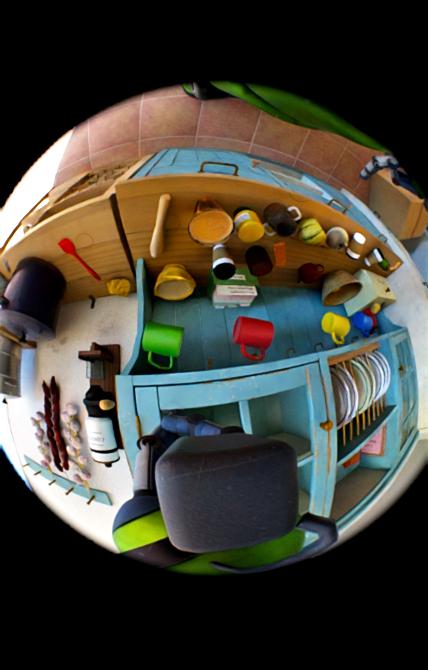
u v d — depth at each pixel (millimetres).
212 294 628
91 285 514
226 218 285
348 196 771
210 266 574
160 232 365
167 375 293
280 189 296
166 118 310
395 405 361
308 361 350
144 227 363
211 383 301
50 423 334
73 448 323
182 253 491
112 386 484
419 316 457
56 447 308
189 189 286
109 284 523
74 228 270
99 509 237
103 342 551
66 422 366
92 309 588
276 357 622
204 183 276
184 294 585
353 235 419
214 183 279
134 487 52
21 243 177
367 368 415
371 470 340
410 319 537
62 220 224
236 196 320
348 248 462
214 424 112
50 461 246
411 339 532
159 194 281
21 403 314
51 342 489
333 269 638
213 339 609
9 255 163
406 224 481
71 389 451
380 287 582
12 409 261
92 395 377
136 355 392
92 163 425
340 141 334
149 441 95
